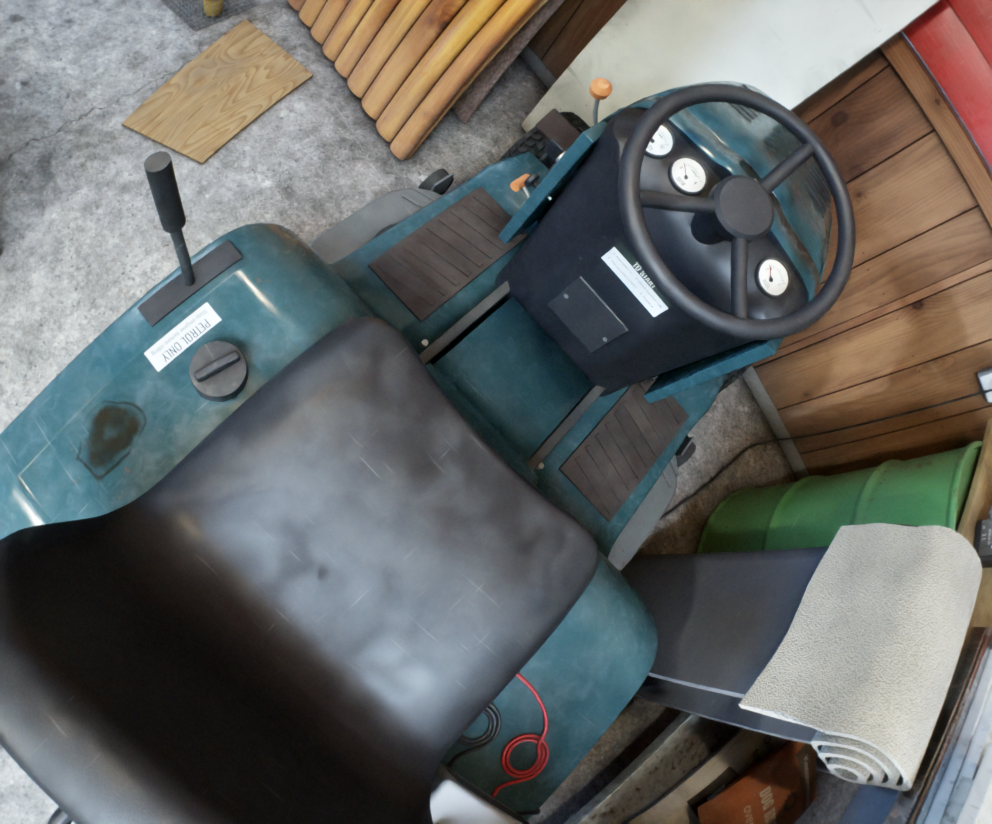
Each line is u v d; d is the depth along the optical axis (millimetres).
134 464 592
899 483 1122
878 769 546
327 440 572
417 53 1351
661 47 1289
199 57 1366
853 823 621
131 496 582
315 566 555
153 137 1264
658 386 1137
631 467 1260
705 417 1813
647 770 1017
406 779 513
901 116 1024
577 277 980
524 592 614
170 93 1307
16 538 282
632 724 1458
